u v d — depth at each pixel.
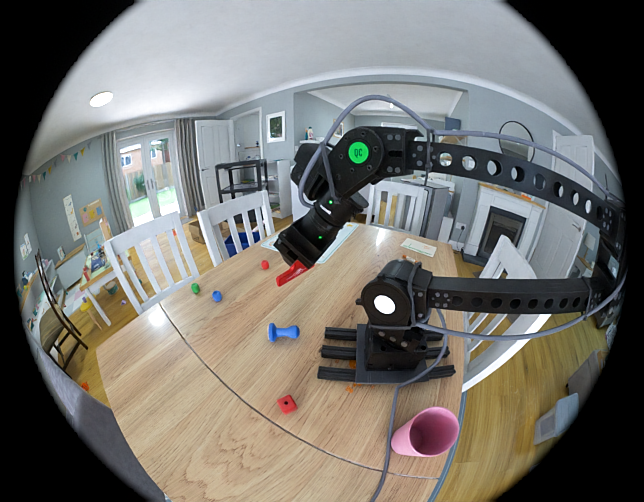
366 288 0.244
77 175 1.071
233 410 0.222
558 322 0.743
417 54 1.095
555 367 0.403
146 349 0.282
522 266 0.318
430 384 0.257
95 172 1.445
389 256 0.681
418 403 0.229
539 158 1.045
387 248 0.736
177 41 0.556
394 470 0.124
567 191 0.060
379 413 0.226
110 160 1.653
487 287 0.164
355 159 0.185
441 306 0.206
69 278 1.033
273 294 0.504
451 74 1.242
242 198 0.844
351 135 0.176
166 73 0.988
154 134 2.404
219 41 0.828
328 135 0.188
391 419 0.200
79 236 1.378
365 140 0.169
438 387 0.247
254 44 1.048
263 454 0.158
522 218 1.469
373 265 0.630
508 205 1.503
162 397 0.198
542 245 1.307
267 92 2.564
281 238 0.275
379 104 3.435
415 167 0.171
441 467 0.101
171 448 0.110
